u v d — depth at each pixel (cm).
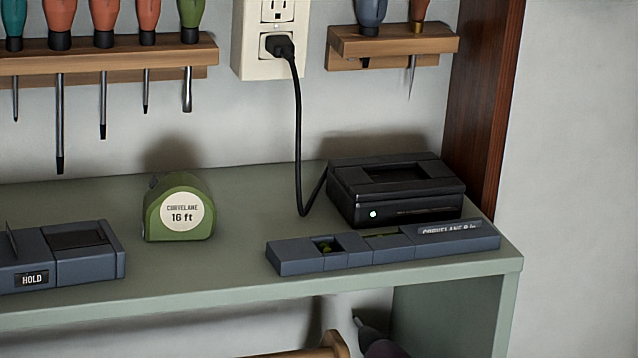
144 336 149.8
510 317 133.7
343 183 134.0
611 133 145.5
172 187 125.5
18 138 134.7
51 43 127.8
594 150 145.7
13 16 124.8
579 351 157.7
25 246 119.1
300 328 156.5
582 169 146.3
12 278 116.2
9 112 133.3
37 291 117.7
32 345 145.5
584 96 142.2
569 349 157.0
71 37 131.6
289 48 132.2
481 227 131.9
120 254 119.6
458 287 141.4
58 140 132.6
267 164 145.2
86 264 118.6
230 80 139.9
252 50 134.7
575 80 140.9
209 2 135.4
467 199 141.1
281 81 141.9
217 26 136.8
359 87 145.4
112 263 119.6
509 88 138.6
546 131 142.5
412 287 153.1
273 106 142.9
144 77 133.1
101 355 148.9
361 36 138.5
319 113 145.1
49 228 122.5
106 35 129.0
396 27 141.9
